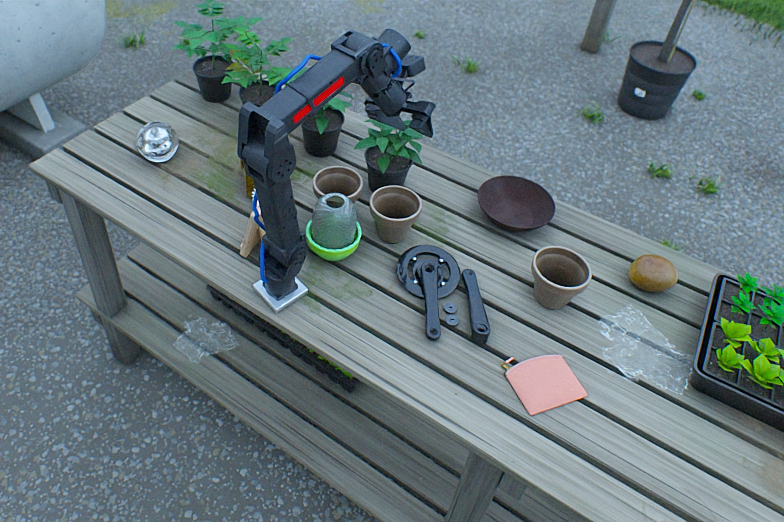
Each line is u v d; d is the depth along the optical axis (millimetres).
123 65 3393
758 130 3152
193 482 1777
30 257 2370
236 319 1889
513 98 3288
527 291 1353
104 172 1604
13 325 2144
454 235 1470
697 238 2570
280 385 1732
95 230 1672
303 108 1043
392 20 3887
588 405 1173
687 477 1066
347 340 1245
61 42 2525
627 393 1180
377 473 1562
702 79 3497
